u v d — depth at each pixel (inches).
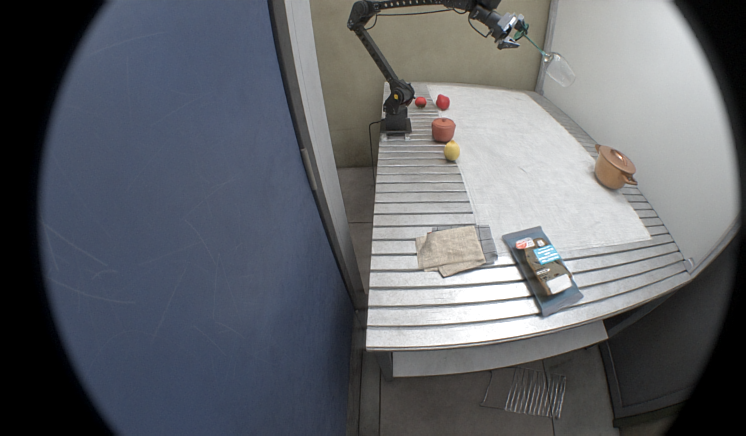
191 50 5.78
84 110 2.34
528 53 56.81
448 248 23.01
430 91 57.34
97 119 2.82
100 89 2.67
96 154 2.98
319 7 50.15
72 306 2.00
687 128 17.03
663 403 15.24
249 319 10.23
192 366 5.80
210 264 7.92
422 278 22.20
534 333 17.53
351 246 39.54
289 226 16.03
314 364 18.47
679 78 15.90
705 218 15.07
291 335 14.85
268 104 12.43
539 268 20.60
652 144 25.56
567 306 18.66
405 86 35.52
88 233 2.82
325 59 61.43
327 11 51.18
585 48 37.53
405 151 37.24
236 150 9.78
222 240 8.82
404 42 58.21
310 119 19.89
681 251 19.79
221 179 8.79
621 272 20.07
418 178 32.43
